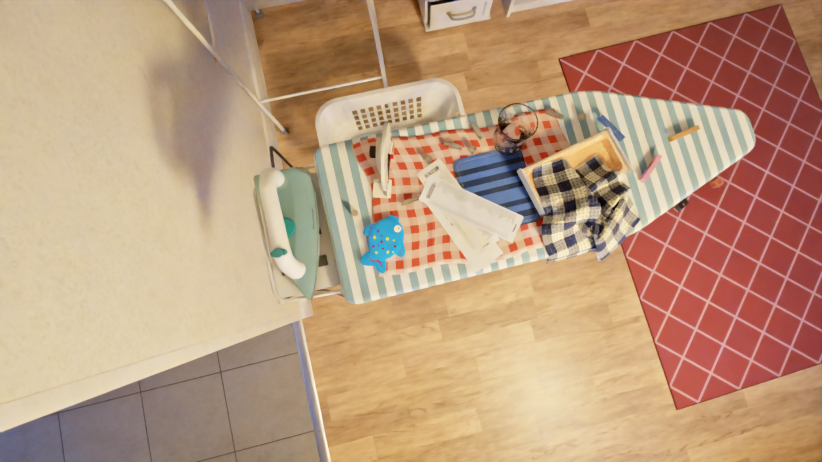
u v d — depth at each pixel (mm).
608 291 1702
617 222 802
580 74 1815
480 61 1808
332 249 828
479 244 812
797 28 1899
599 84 1813
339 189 817
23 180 511
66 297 533
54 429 1541
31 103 550
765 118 1828
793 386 1686
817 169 1807
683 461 1628
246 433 1569
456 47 1811
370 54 1789
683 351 1678
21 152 518
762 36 1879
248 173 1317
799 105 1843
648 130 862
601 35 1850
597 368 1660
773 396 1677
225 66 1173
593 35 1848
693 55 1851
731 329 1699
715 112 874
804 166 1807
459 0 1625
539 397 1635
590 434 1626
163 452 1547
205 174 1012
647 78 1827
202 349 816
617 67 1827
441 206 819
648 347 1680
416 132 839
